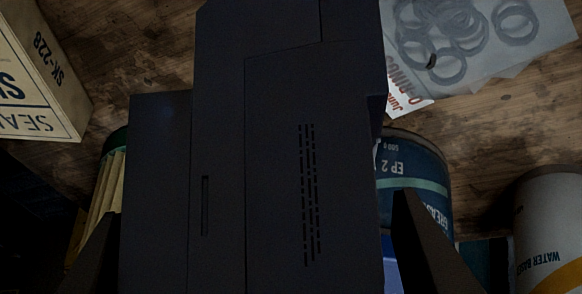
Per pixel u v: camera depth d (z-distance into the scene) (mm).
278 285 106
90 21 334
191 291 106
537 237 366
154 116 120
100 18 331
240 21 127
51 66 344
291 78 122
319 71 122
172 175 115
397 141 367
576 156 368
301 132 117
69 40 351
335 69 122
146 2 315
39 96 349
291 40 125
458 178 411
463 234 478
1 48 314
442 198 366
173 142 117
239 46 125
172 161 116
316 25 126
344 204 111
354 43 124
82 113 386
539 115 342
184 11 317
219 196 113
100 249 106
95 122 423
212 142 117
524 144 367
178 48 342
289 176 114
